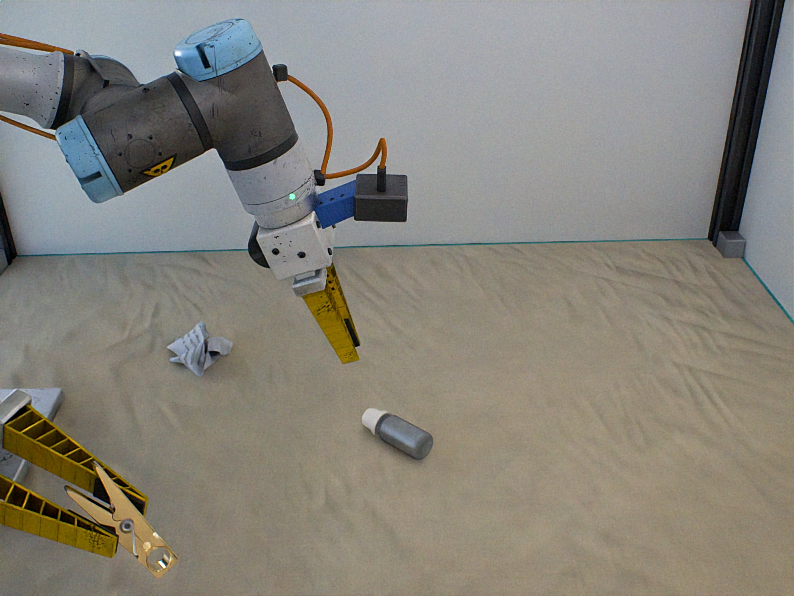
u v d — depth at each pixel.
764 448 0.797
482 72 1.049
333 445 0.811
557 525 0.718
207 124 0.601
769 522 0.715
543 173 1.121
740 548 0.691
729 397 0.866
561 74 1.053
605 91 1.065
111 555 0.449
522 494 0.751
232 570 0.680
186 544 0.704
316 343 0.963
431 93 1.061
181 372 0.918
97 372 0.919
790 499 0.738
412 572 0.676
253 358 0.939
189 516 0.732
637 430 0.824
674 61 1.048
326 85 1.052
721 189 1.127
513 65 1.045
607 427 0.828
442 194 1.132
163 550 0.699
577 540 0.703
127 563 0.687
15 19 0.998
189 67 0.594
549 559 0.686
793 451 0.792
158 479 0.773
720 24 1.025
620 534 0.707
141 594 0.659
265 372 0.916
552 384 0.890
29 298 1.059
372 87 1.055
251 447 0.810
